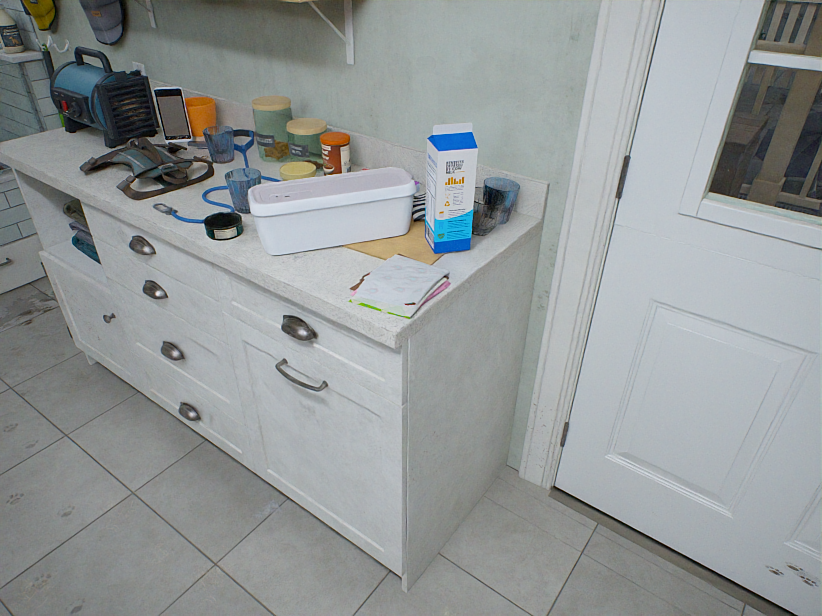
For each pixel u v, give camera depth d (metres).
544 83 1.284
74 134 1.918
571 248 1.410
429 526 1.540
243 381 1.544
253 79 1.837
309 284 1.170
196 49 1.936
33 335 2.514
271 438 1.619
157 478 1.892
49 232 2.044
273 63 1.752
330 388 1.313
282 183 1.284
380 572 1.629
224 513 1.784
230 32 1.803
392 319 1.072
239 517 1.772
